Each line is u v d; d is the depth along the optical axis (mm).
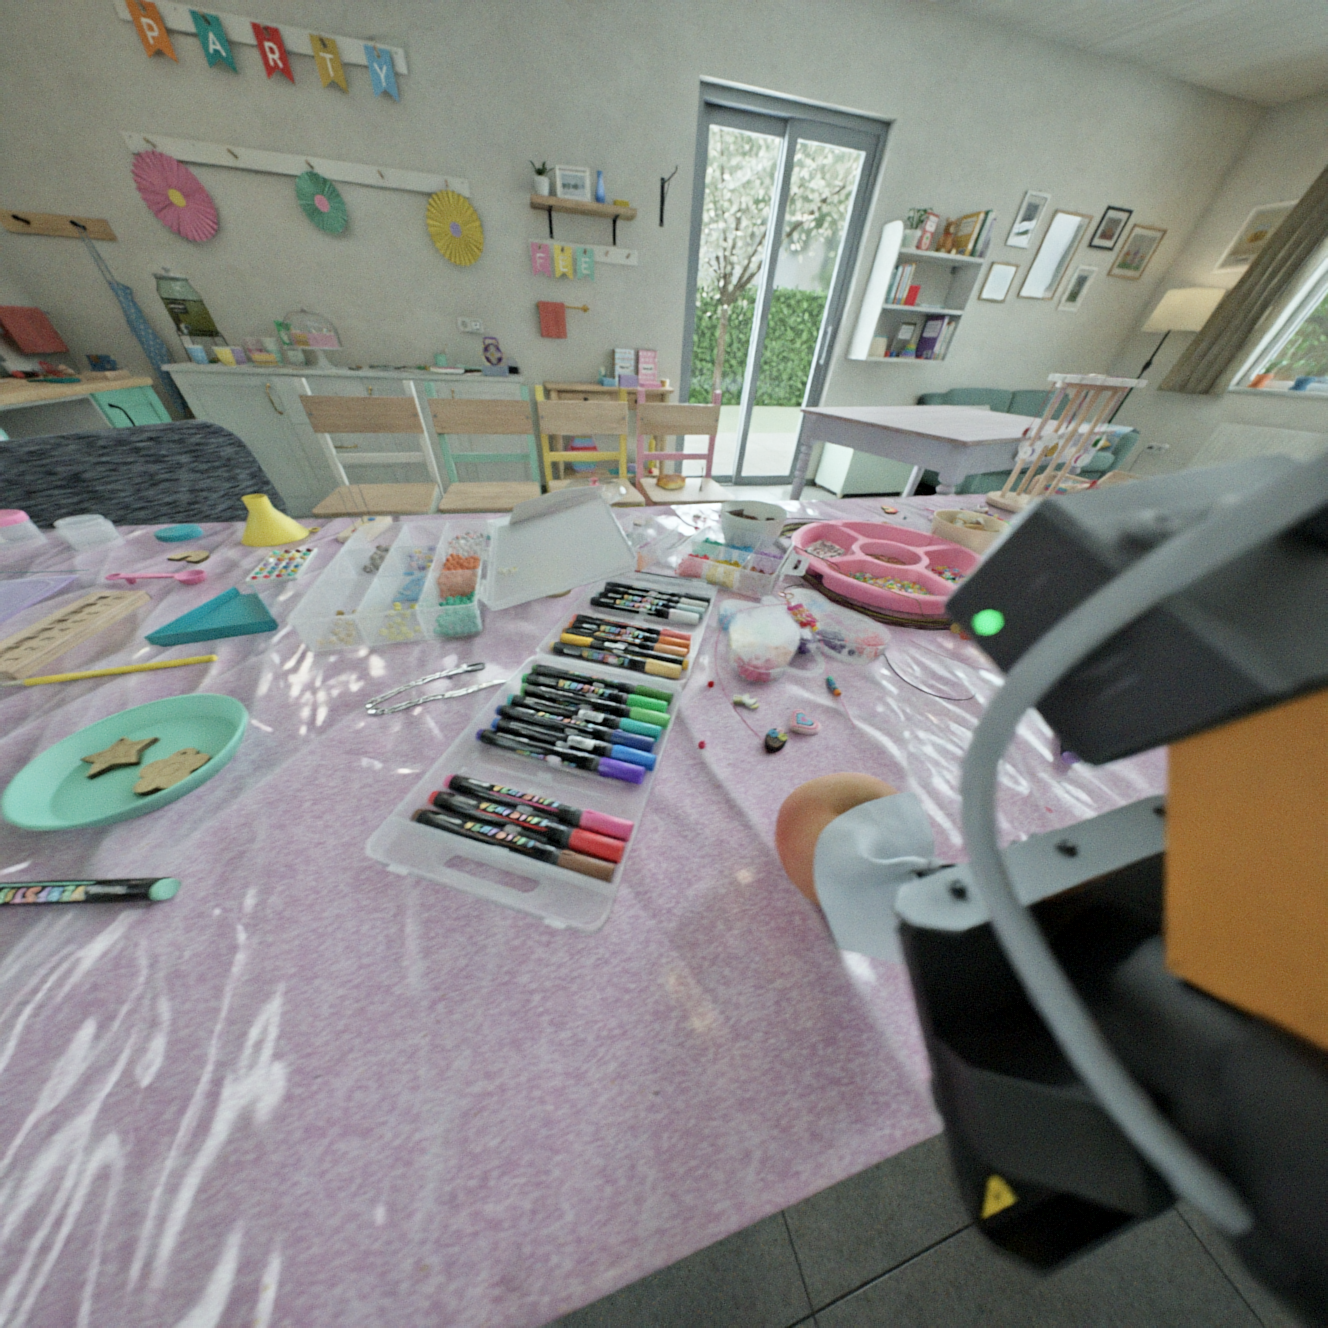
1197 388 3301
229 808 275
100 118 1828
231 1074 179
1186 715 63
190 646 407
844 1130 174
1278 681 54
